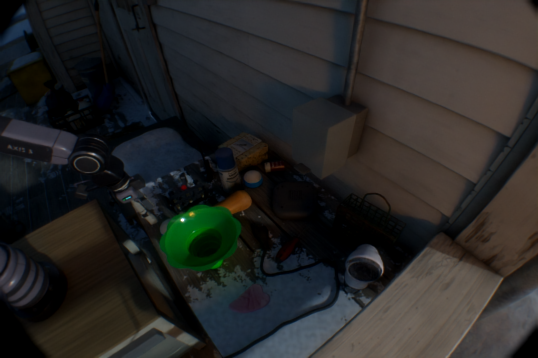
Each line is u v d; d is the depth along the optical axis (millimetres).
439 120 415
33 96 2818
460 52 341
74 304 697
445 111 404
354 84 487
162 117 2291
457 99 370
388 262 591
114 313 685
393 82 440
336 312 516
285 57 634
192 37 980
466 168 411
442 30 335
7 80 3568
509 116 324
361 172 629
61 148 388
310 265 587
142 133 1315
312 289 553
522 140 320
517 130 320
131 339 665
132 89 2870
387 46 419
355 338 365
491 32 290
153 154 1144
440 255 455
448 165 434
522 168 319
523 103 304
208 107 1248
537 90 284
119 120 2464
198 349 1054
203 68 1071
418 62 392
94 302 705
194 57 1062
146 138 1225
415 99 435
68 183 1857
